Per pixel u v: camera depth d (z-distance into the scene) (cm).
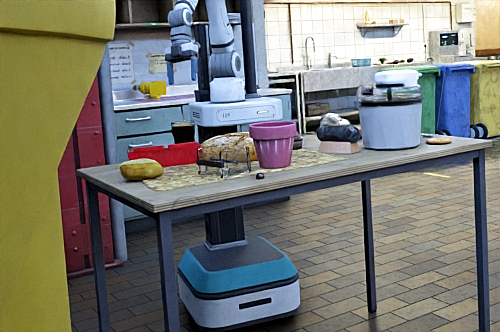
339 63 1010.3
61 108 65.7
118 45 473.5
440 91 713.7
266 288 264.4
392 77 210.6
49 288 65.1
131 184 177.3
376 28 1049.7
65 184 345.4
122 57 475.6
